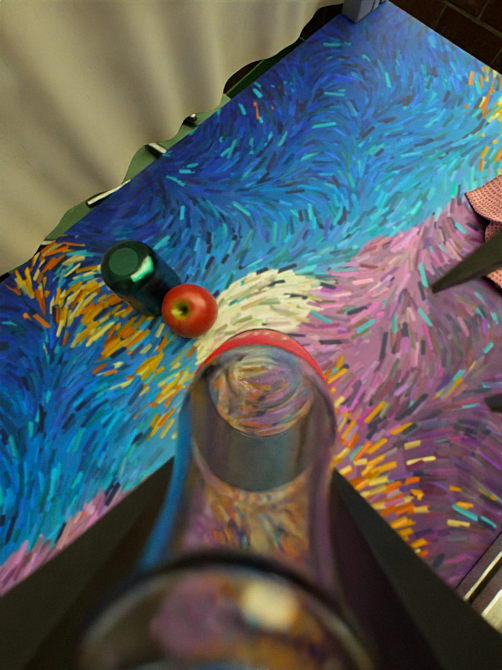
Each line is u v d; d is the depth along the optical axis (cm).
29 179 36.5
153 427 36.4
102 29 30.9
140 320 39.3
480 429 35.0
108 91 36.2
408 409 35.8
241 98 46.5
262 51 46.9
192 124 74.3
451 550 32.5
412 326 37.9
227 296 39.6
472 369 36.5
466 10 85.9
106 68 34.3
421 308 38.4
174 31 35.5
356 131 44.5
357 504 6.9
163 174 44.0
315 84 46.6
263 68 116.2
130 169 72.1
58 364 38.5
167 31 35.2
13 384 38.1
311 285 39.6
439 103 45.0
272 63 118.0
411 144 43.7
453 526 33.0
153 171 44.2
